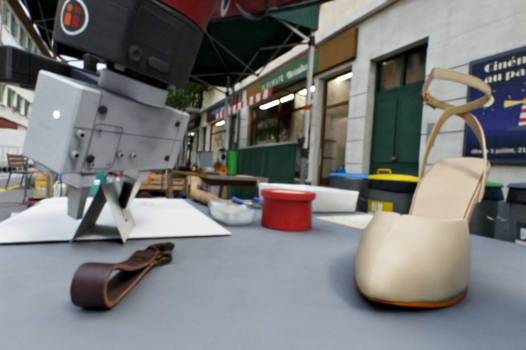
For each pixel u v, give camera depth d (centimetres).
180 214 43.0
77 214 24.1
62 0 18.7
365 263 16.9
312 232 37.5
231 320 14.3
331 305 16.7
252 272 21.3
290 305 16.3
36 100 19.8
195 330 13.2
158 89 24.1
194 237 30.8
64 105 19.1
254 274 20.9
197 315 14.6
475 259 29.1
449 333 14.4
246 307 15.8
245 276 20.4
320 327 14.2
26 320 13.2
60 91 19.1
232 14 36.1
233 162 222.3
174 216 41.0
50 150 19.7
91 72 27.3
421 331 14.4
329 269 23.1
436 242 17.4
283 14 207.8
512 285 22.0
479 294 19.8
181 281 18.8
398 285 15.7
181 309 15.1
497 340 14.0
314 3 40.0
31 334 12.2
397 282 15.7
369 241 18.2
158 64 21.8
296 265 23.6
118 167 24.4
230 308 15.5
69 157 19.8
